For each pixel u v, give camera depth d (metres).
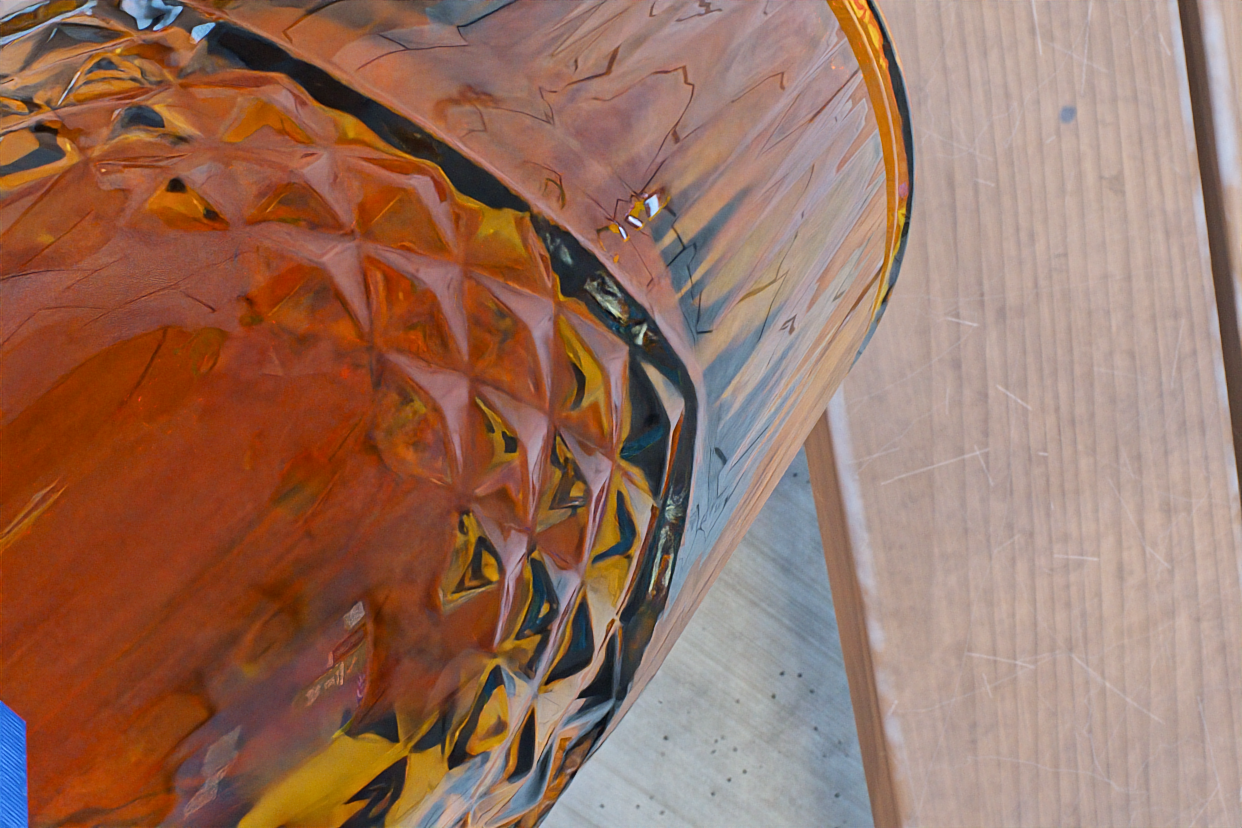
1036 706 0.894
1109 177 0.840
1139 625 0.894
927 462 0.856
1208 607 0.898
